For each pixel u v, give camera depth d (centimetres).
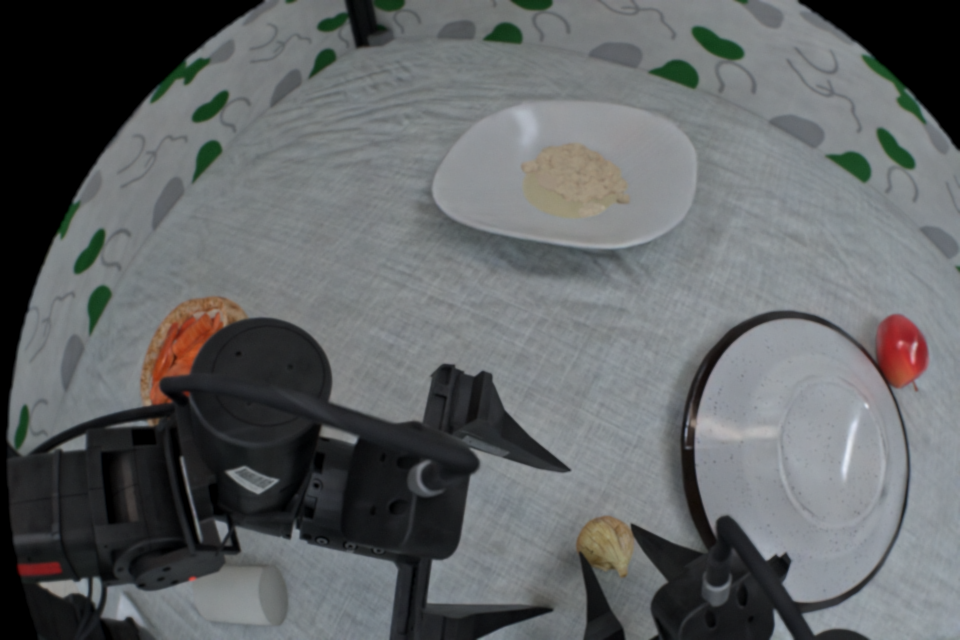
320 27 48.6
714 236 45.4
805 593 34.9
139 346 44.3
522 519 38.3
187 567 18.0
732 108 53.2
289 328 17.8
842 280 44.3
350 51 62.4
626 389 40.9
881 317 43.2
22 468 8.7
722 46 42.1
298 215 47.7
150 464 17.0
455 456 12.4
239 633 35.8
